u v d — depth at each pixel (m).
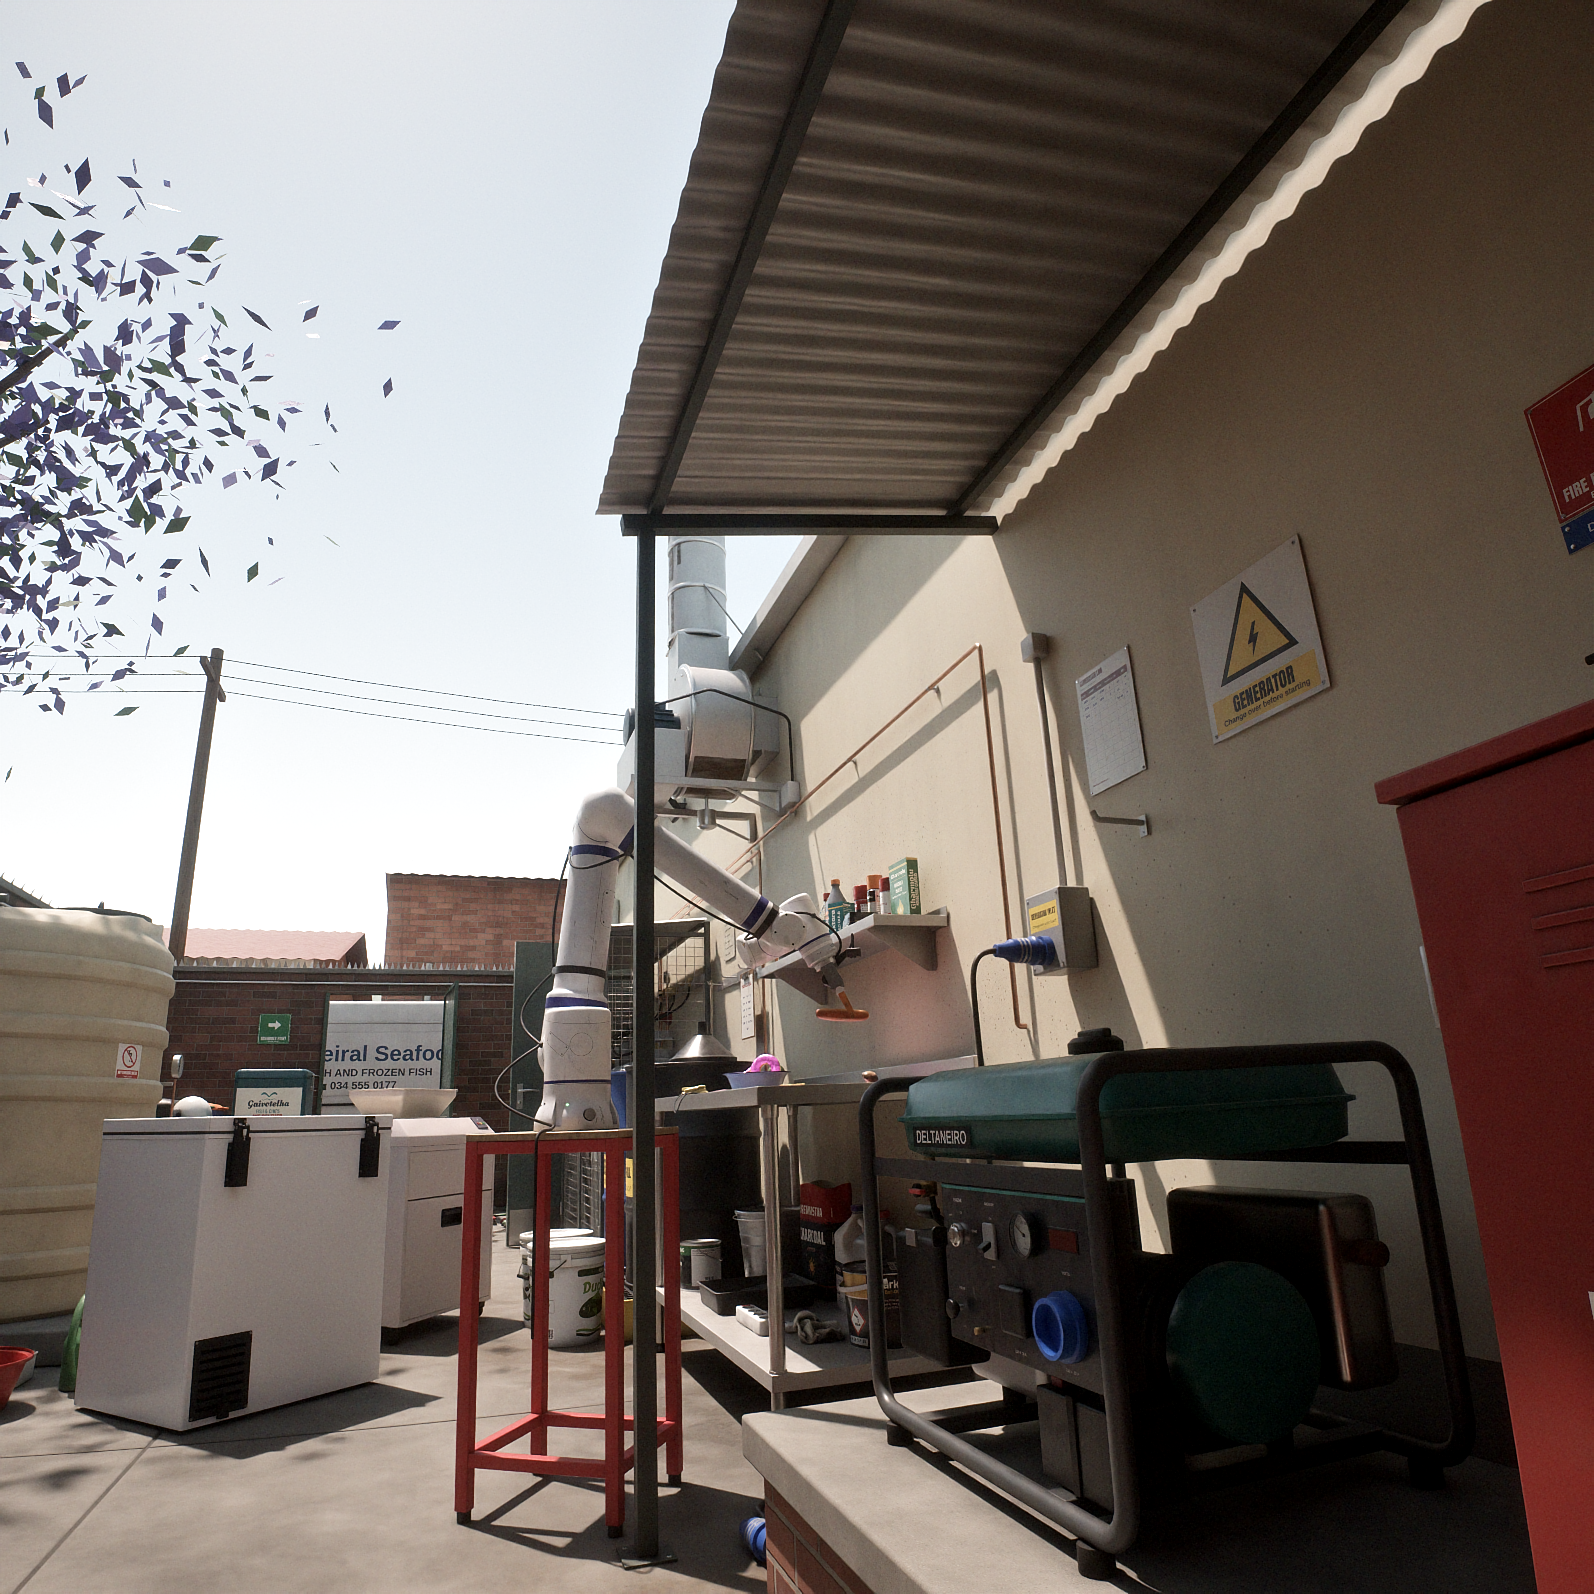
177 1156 2.924
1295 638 1.808
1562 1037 0.630
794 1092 2.528
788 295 1.928
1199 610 2.057
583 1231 4.343
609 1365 2.060
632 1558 1.853
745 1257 3.582
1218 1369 1.185
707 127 1.546
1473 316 1.497
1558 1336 0.615
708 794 4.775
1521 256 1.422
